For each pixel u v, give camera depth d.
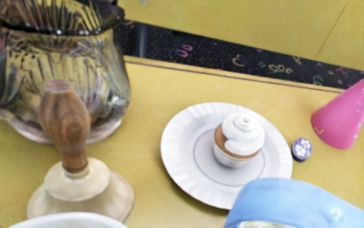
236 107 0.430
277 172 0.394
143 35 0.757
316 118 0.509
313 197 0.106
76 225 0.177
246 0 0.741
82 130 0.186
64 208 0.228
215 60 1.656
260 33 0.839
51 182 0.220
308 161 0.451
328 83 2.127
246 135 0.331
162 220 0.293
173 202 0.310
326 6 0.839
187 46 1.613
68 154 0.200
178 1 0.685
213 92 0.445
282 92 0.533
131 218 0.281
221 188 0.347
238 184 0.363
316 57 0.999
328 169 0.462
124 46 1.386
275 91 0.524
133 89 0.376
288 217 0.097
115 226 0.177
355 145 0.539
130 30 1.473
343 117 0.476
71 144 0.189
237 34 0.815
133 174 0.308
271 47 0.895
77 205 0.229
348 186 0.460
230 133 0.327
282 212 0.098
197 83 0.440
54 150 0.285
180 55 1.539
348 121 0.478
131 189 0.293
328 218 0.104
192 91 0.425
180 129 0.359
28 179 0.260
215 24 0.766
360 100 0.459
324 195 0.109
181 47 1.583
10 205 0.242
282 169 0.399
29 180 0.259
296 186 0.106
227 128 0.329
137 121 0.350
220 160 0.359
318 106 0.561
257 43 0.864
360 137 0.564
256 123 0.348
